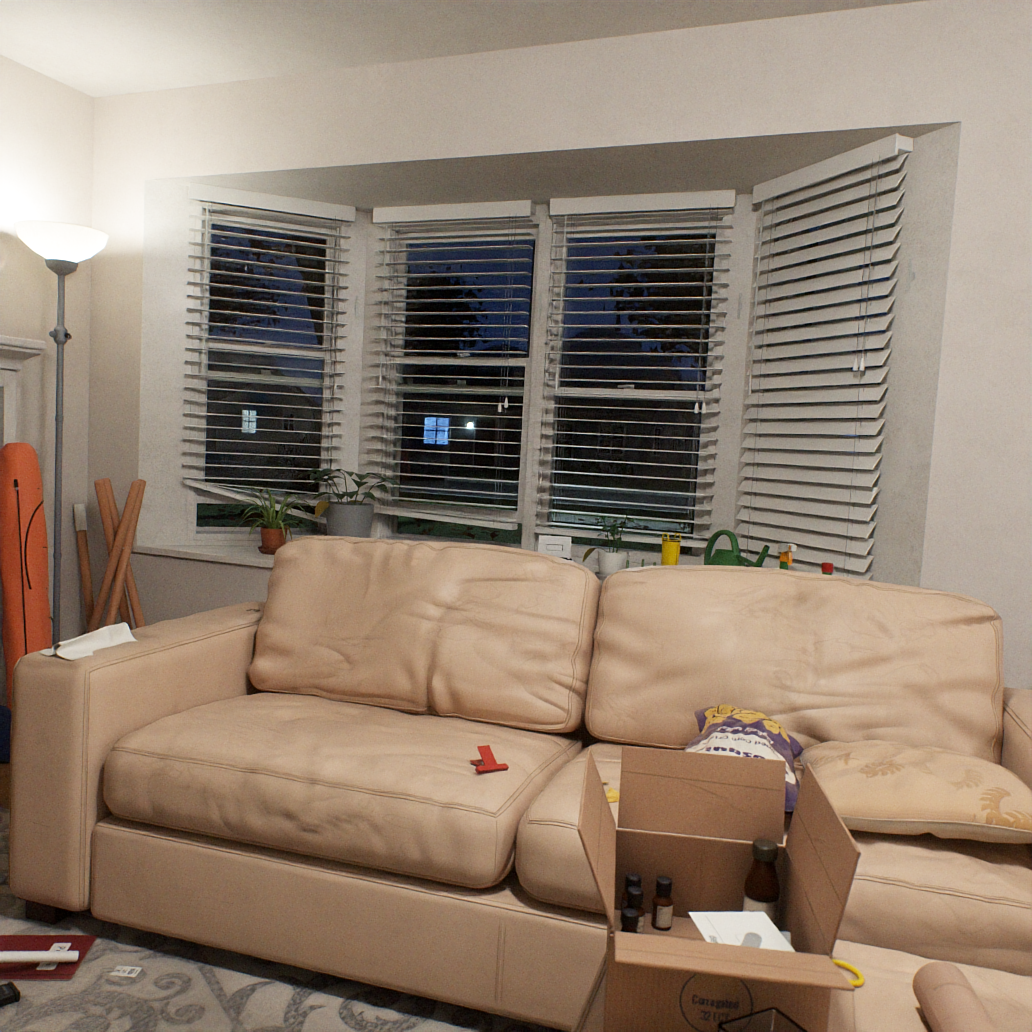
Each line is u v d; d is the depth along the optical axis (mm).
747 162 3214
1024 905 1465
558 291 3979
